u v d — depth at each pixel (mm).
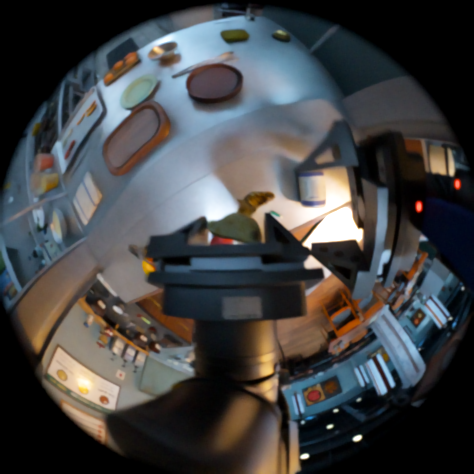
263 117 277
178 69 179
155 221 389
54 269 192
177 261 86
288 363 3554
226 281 68
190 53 135
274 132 299
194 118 299
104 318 765
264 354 59
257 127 291
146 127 268
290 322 2304
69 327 381
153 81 181
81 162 267
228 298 67
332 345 1669
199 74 192
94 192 331
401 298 1595
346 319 1883
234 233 110
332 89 223
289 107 258
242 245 78
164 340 836
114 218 364
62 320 163
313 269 68
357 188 78
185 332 948
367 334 3044
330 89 226
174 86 223
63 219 318
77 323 480
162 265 81
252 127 291
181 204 375
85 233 415
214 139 301
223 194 373
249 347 58
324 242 114
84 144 232
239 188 368
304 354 3568
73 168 258
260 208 397
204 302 67
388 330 1365
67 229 382
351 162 59
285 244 104
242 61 186
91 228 410
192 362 61
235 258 77
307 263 682
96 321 651
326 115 260
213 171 342
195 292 70
